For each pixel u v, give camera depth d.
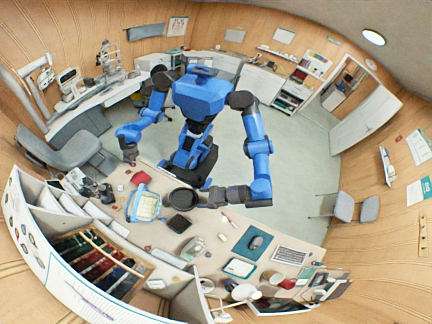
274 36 1.309
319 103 3.290
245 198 0.492
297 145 2.192
